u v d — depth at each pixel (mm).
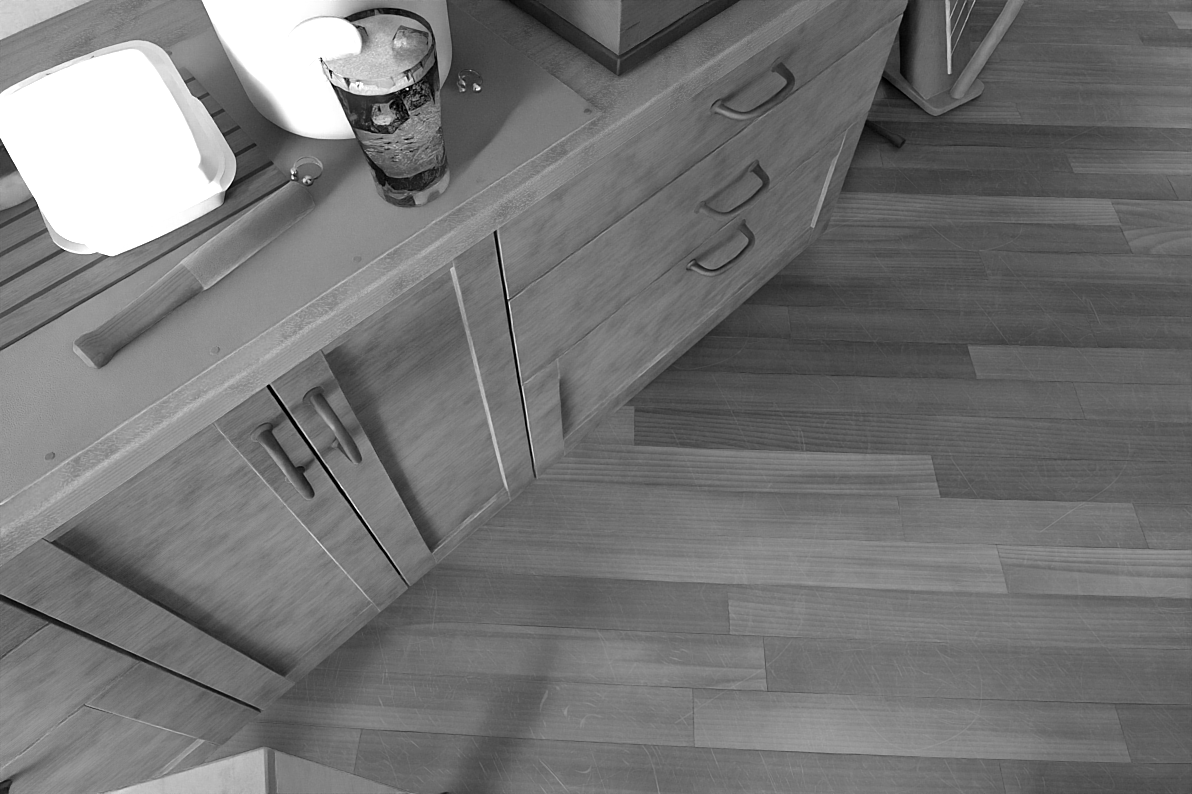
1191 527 1297
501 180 719
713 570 1272
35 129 588
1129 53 2028
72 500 557
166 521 708
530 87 789
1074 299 1575
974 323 1545
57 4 879
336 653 1203
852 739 1125
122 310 606
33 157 586
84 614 692
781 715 1145
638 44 786
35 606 642
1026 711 1141
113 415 579
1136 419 1416
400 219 689
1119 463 1367
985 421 1420
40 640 671
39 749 769
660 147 911
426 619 1232
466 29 847
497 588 1259
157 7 885
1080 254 1642
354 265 660
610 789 1093
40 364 606
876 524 1312
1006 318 1550
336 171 724
